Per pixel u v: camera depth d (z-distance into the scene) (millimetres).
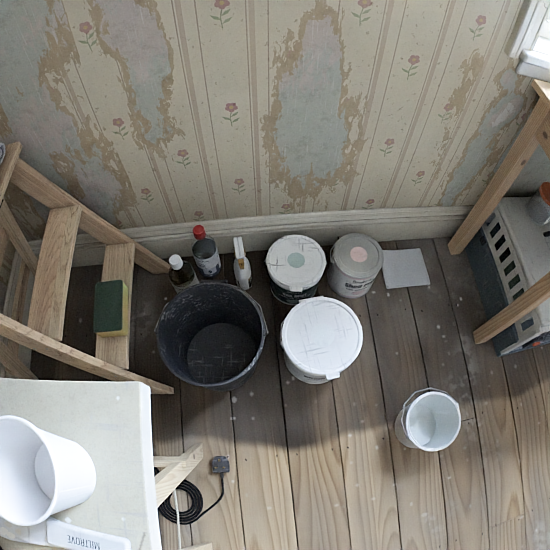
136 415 348
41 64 598
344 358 983
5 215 825
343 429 1072
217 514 946
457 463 1006
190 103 778
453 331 1212
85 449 327
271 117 843
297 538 918
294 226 1230
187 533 912
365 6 590
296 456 1035
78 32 559
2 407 338
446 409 1000
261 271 1311
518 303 933
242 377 984
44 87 651
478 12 578
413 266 1319
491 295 1190
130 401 354
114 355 932
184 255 1319
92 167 905
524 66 677
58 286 775
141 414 350
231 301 1078
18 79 610
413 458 1023
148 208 1096
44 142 791
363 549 891
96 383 361
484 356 1168
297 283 1113
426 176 1079
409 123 882
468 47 664
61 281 781
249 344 1190
